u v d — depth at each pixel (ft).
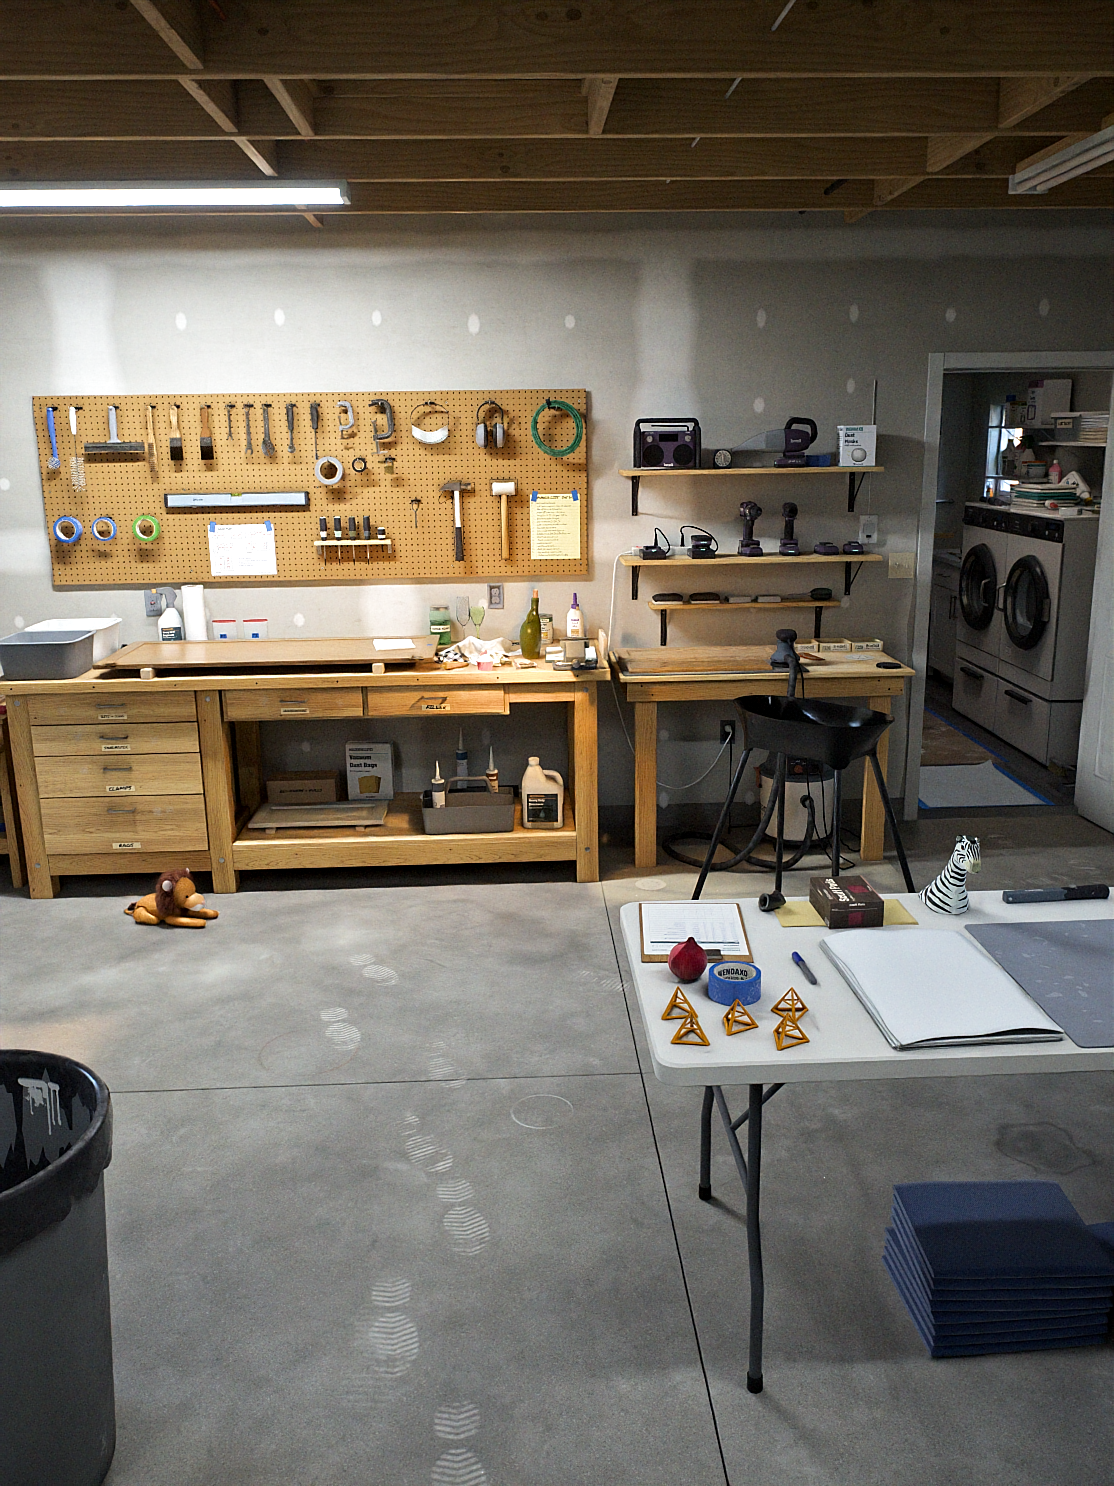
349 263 16.562
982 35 9.487
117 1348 8.163
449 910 15.572
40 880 16.091
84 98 11.101
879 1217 9.398
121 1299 8.627
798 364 17.157
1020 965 8.070
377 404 16.795
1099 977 7.878
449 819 16.303
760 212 16.647
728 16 9.372
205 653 16.199
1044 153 12.766
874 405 17.342
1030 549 21.871
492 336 16.878
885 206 15.408
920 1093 11.136
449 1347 8.127
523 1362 7.987
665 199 15.269
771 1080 6.944
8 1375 6.326
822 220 16.708
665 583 17.822
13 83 11.045
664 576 17.796
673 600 17.586
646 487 17.472
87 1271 6.721
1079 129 11.555
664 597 17.557
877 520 17.677
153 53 9.253
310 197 13.220
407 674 15.484
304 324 16.727
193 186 13.104
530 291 16.758
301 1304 8.550
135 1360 8.054
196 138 11.279
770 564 17.825
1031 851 17.408
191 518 17.207
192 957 14.281
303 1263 8.974
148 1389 7.807
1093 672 18.334
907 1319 8.320
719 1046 7.096
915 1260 8.216
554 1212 9.517
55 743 15.595
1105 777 18.128
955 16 9.446
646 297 16.845
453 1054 11.961
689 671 16.297
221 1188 9.884
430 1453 7.285
